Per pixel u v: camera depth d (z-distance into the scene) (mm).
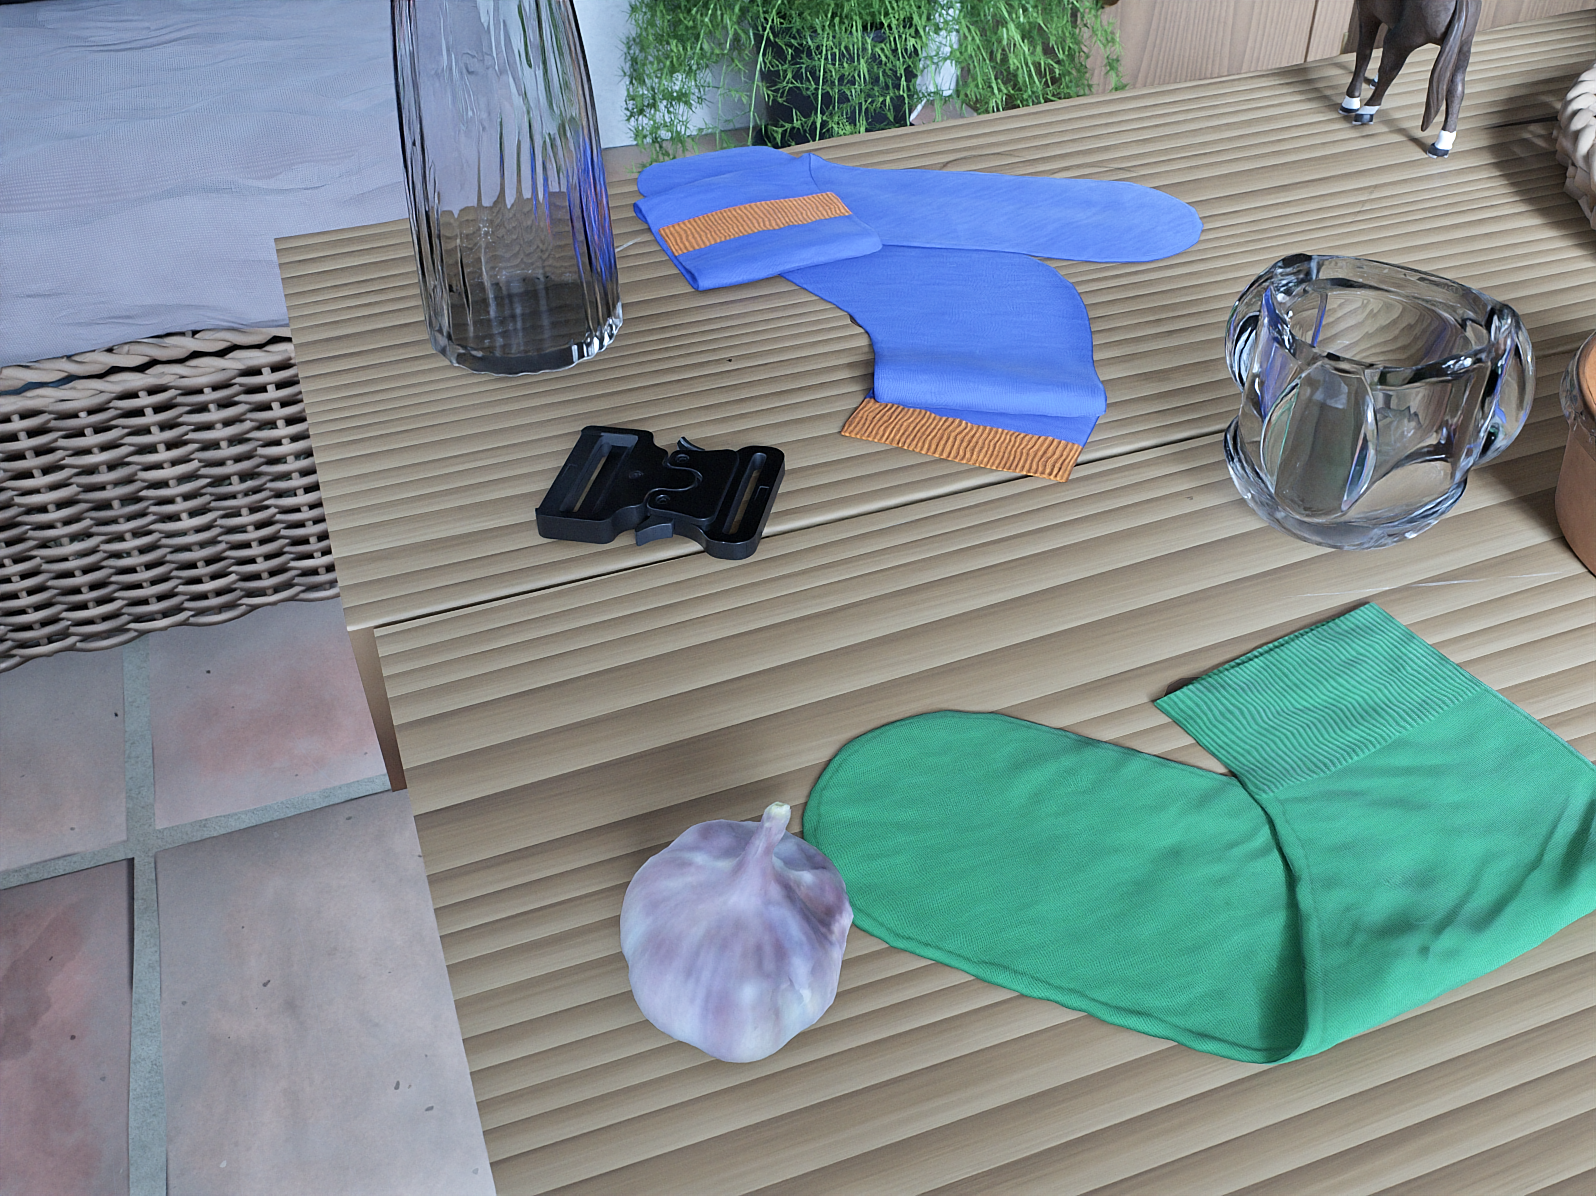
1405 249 663
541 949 368
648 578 483
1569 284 635
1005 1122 329
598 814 403
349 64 1185
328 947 1030
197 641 1289
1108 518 505
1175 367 584
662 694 440
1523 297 626
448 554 496
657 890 334
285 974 1012
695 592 477
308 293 644
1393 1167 318
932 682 442
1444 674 438
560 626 465
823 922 335
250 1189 889
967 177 720
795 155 753
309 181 1083
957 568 485
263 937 1037
